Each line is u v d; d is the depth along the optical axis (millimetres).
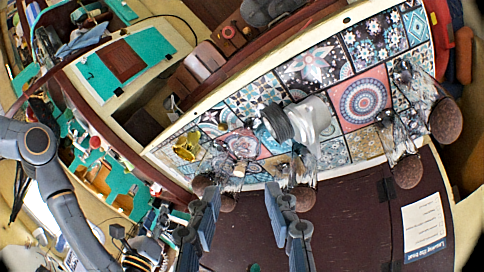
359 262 130
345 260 152
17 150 71
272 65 176
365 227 172
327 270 159
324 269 165
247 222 376
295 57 174
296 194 194
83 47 457
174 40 961
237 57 493
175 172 536
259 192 438
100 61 519
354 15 102
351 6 101
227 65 524
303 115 161
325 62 163
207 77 584
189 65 568
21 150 74
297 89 202
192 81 618
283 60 168
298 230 67
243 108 256
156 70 783
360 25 114
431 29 145
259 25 499
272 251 265
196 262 63
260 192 436
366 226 171
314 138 163
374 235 147
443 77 232
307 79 187
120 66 595
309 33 137
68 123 592
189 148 353
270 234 305
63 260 214
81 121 639
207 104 253
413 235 83
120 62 600
